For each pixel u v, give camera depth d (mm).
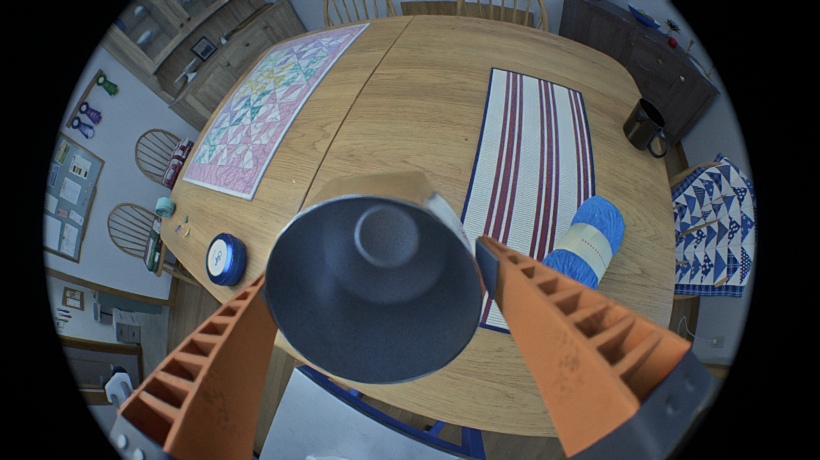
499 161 360
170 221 566
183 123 1239
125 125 682
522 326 61
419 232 151
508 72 414
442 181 376
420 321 114
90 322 821
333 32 638
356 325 115
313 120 488
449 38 494
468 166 373
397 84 465
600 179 314
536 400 249
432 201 76
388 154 412
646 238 262
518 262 75
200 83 974
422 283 140
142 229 1032
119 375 341
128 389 349
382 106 452
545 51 423
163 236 562
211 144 599
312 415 339
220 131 606
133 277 1016
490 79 416
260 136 519
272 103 557
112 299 882
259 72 678
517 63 423
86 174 433
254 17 1055
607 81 361
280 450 321
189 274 1493
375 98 464
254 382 53
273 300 76
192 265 468
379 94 466
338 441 315
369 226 152
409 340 104
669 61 364
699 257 232
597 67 379
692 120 505
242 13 1142
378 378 85
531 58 422
